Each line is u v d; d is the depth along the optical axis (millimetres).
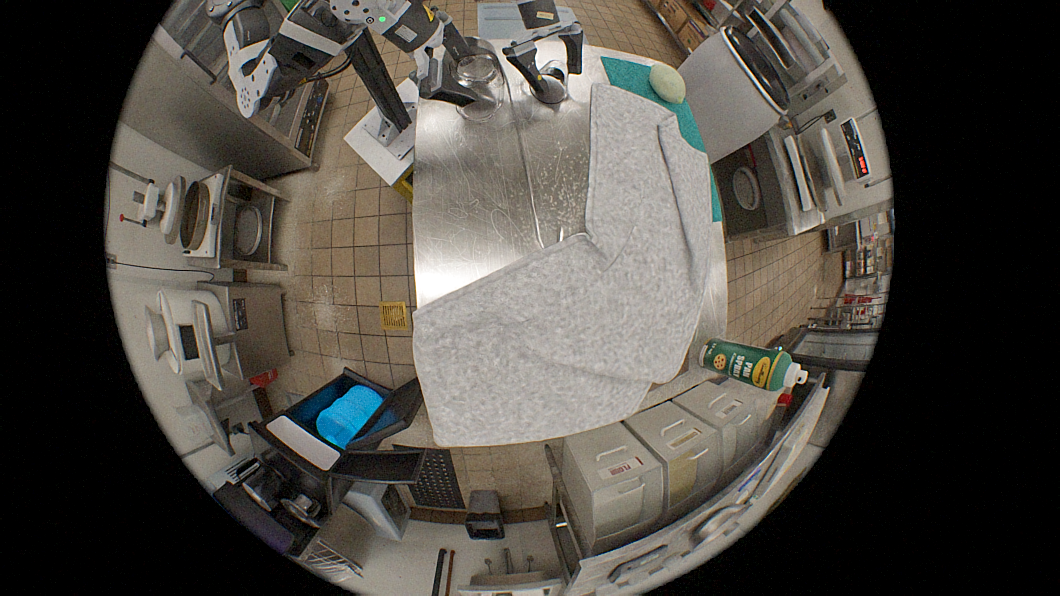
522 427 299
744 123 580
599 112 398
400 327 1122
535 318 315
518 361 320
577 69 363
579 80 416
